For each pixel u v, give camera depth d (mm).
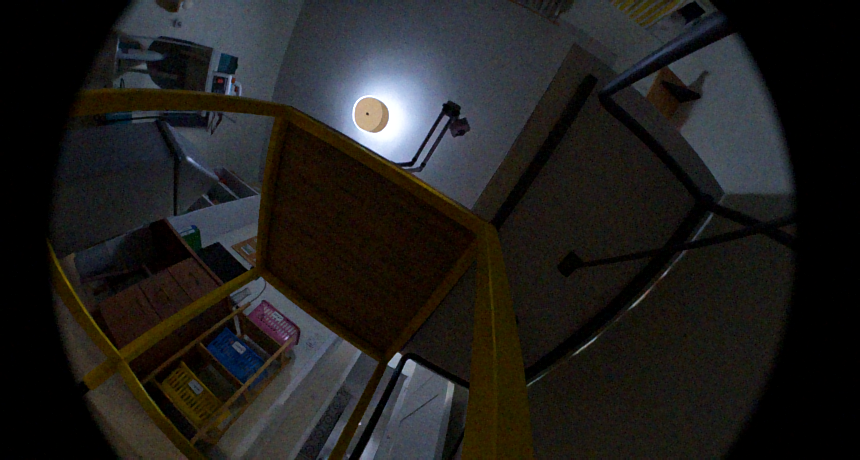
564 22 1354
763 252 180
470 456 78
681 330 327
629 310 509
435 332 719
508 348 132
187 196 765
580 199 446
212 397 750
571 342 566
